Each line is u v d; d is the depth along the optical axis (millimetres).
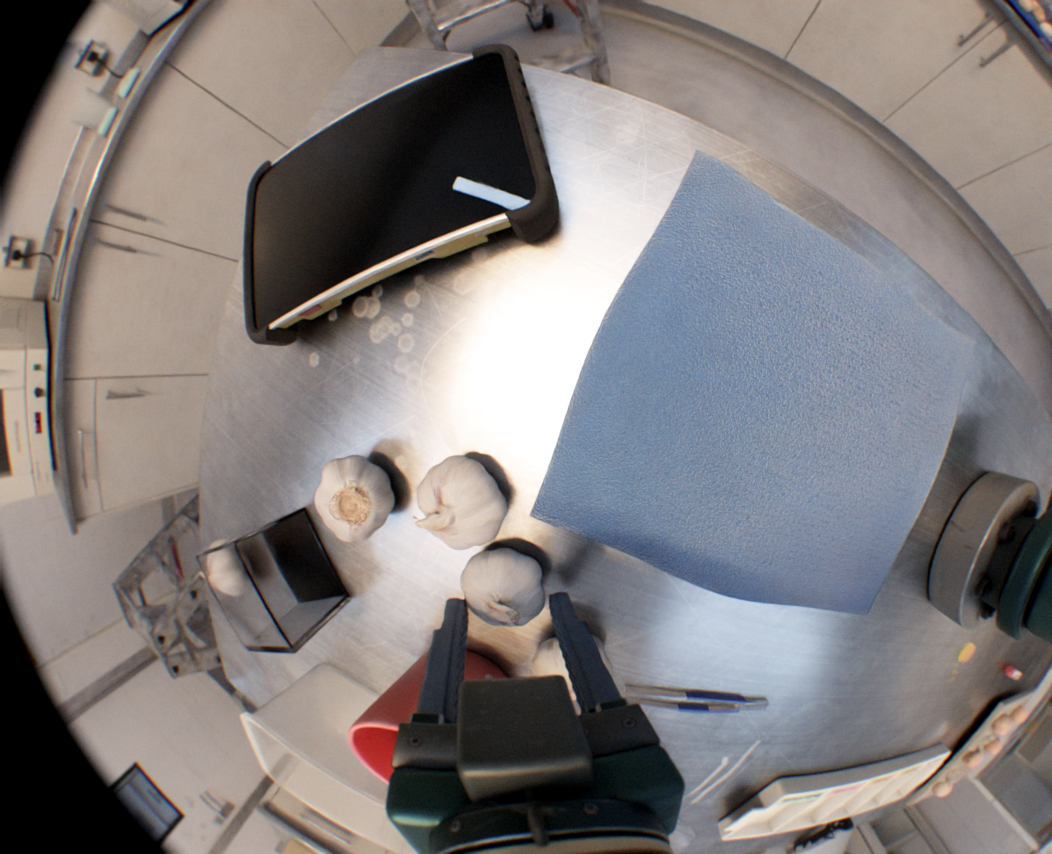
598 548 210
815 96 1061
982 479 217
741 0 739
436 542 206
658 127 202
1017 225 831
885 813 262
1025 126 472
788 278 205
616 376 202
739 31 880
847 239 210
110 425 361
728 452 207
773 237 203
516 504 207
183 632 427
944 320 216
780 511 210
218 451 195
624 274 205
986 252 1139
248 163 655
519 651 211
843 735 230
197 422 790
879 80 767
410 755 58
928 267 1123
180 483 714
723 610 215
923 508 220
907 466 214
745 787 228
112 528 485
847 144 1092
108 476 343
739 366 205
